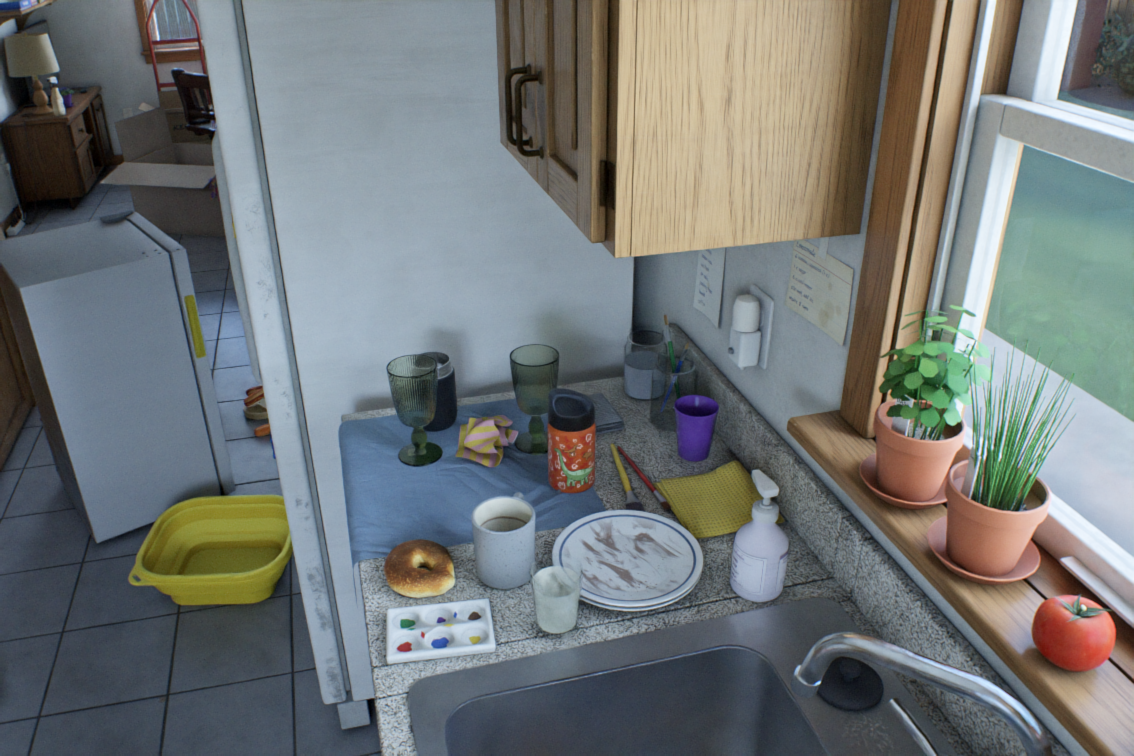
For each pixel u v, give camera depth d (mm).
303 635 2424
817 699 1034
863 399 1100
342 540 1878
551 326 1778
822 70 979
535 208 1659
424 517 1357
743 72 958
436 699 1041
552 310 1762
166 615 2496
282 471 1770
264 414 3435
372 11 1437
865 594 1146
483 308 1723
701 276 1576
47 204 6011
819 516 1239
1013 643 802
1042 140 845
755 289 1372
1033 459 864
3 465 3142
